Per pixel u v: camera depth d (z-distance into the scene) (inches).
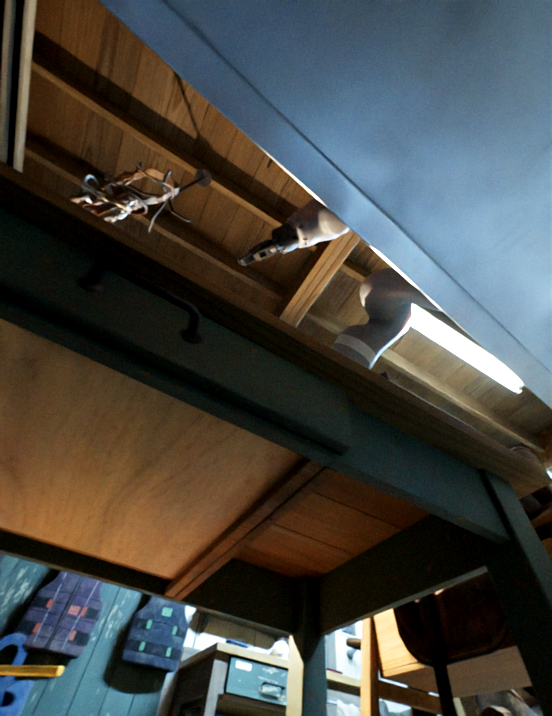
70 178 74.40
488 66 13.02
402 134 14.44
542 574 18.53
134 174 43.91
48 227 15.93
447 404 114.17
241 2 12.50
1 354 15.45
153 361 14.40
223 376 15.33
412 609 33.54
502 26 12.38
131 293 15.91
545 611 17.13
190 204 82.58
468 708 99.99
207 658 66.85
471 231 16.51
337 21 12.60
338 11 12.45
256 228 84.78
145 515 23.13
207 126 72.92
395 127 14.32
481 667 31.32
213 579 32.51
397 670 34.97
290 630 32.99
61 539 26.30
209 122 72.48
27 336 14.72
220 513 22.22
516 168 14.86
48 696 62.87
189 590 28.30
